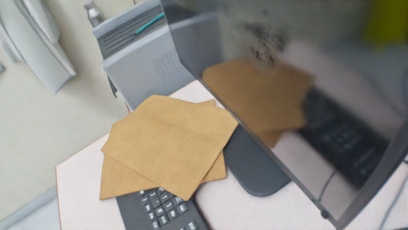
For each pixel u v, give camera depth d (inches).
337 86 5.67
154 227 15.04
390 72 3.95
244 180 15.73
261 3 6.77
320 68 5.95
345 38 4.66
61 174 21.96
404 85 3.75
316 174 8.81
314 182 9.25
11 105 40.07
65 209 18.92
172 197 16.12
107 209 17.80
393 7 3.20
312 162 8.70
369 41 4.09
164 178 16.77
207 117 20.05
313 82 6.52
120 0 39.44
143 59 22.80
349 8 4.13
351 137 6.01
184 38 16.10
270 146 11.91
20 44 30.32
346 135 6.18
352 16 4.17
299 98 7.59
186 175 16.62
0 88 37.06
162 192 16.57
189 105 22.03
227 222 14.62
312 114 7.32
